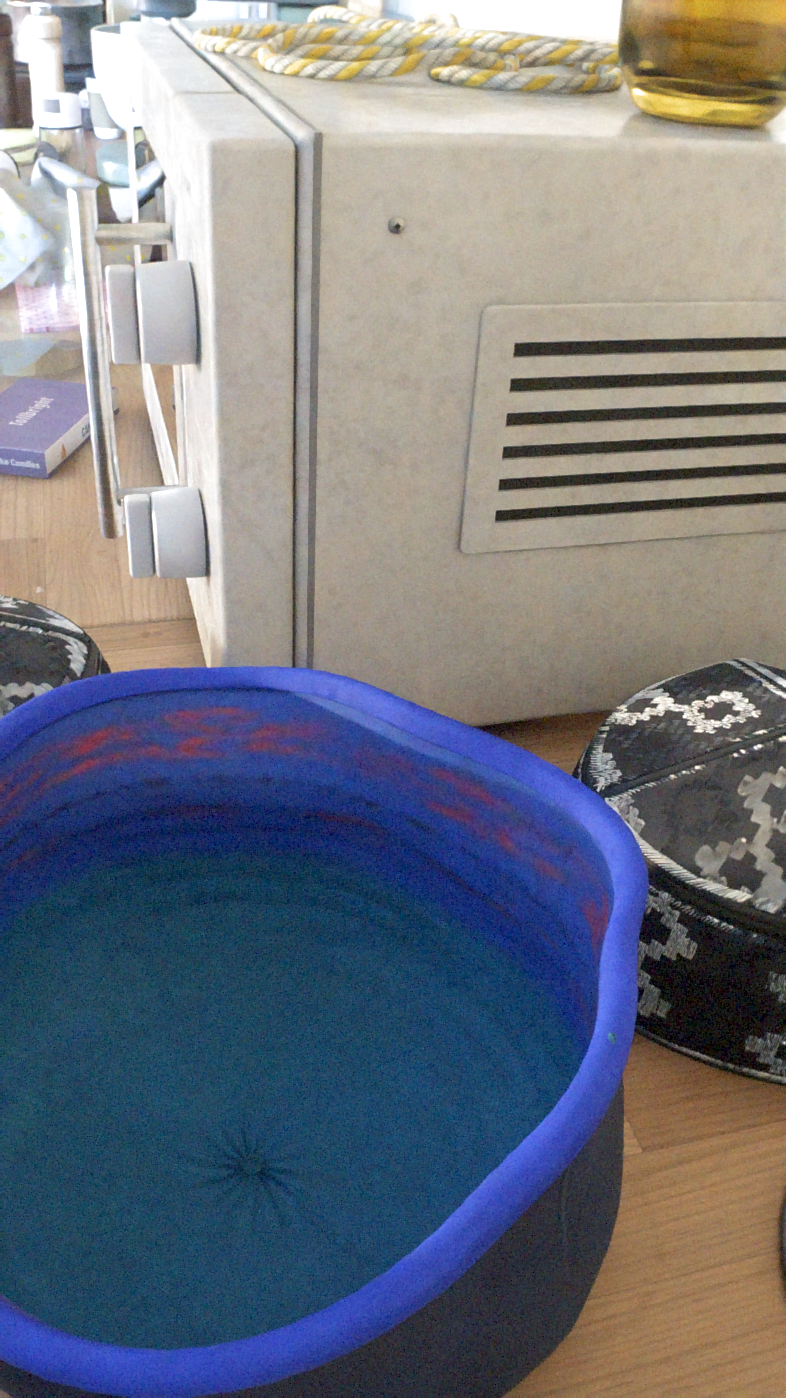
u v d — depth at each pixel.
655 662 0.541
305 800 0.391
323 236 0.390
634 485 0.478
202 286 0.409
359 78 0.485
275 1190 0.348
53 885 0.389
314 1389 0.225
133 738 0.385
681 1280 0.335
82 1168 0.351
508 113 0.431
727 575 0.522
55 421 0.797
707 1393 0.308
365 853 0.398
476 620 0.500
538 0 1.050
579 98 0.481
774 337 0.457
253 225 0.383
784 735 0.412
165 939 0.412
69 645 0.474
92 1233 0.333
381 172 0.382
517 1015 0.374
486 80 0.487
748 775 0.405
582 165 0.398
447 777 0.362
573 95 0.489
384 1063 0.388
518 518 0.475
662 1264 0.339
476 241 0.404
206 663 0.559
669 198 0.412
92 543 0.694
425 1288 0.210
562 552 0.491
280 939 0.415
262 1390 0.219
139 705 0.388
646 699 0.463
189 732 0.393
